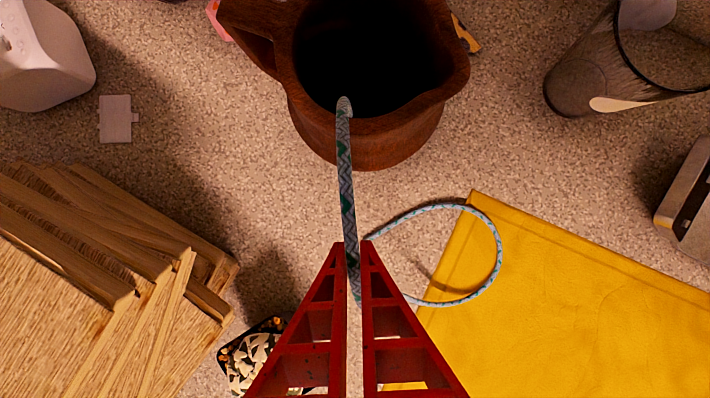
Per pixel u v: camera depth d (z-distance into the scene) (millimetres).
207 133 426
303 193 420
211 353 420
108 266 268
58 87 400
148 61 430
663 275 400
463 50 238
